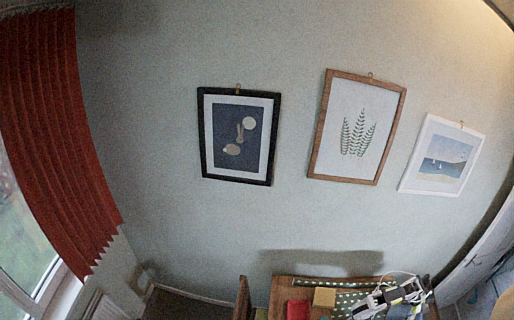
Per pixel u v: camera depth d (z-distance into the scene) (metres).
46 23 0.345
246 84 0.662
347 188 0.817
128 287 1.229
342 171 0.771
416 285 0.660
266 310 1.185
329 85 0.612
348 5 0.485
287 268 1.149
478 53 0.419
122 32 0.585
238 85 0.667
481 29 0.358
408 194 0.796
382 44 0.527
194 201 0.952
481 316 0.927
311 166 0.765
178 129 0.773
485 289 1.218
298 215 0.918
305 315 0.928
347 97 0.631
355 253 1.028
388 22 0.484
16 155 0.380
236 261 1.166
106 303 0.838
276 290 1.071
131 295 1.252
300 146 0.751
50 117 0.532
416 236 0.930
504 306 0.089
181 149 0.817
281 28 0.557
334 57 0.581
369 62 0.567
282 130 0.729
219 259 1.179
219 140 0.768
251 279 1.265
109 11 0.534
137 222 1.125
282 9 0.525
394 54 0.534
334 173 0.780
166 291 1.612
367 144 0.702
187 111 0.732
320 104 0.665
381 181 0.781
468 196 0.754
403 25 0.475
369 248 0.999
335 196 0.844
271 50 0.597
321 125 0.683
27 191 0.441
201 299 1.575
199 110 0.706
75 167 0.713
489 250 0.782
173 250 1.212
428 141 0.652
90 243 0.786
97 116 0.783
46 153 0.516
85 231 0.794
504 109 0.478
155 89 0.699
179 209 0.997
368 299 0.612
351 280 1.116
